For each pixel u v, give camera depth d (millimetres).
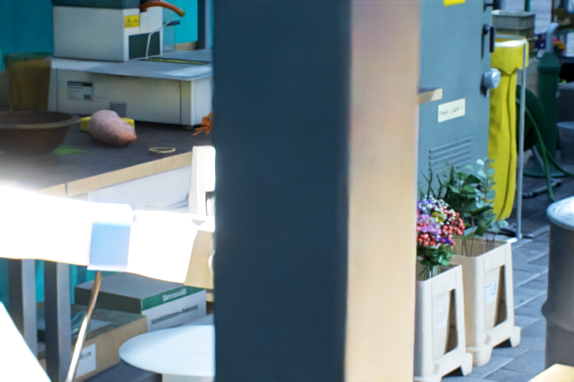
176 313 3911
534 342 4996
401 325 505
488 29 5796
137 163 3163
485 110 5891
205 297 3998
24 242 1502
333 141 464
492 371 4719
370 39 467
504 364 4787
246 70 475
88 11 3787
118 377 2846
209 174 2107
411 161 498
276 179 476
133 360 2889
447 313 4629
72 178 3011
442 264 4673
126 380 2829
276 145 474
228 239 488
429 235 4473
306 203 472
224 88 480
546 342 3530
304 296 478
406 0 483
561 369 2205
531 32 9128
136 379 2826
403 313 505
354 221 472
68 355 3119
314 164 469
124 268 1529
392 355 502
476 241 4974
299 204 474
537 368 4743
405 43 486
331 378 479
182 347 2941
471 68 5752
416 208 4529
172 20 3767
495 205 6250
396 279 499
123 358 2910
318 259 474
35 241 1505
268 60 470
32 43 4362
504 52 6082
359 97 466
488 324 4896
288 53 467
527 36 9090
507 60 6094
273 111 472
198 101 3542
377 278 488
